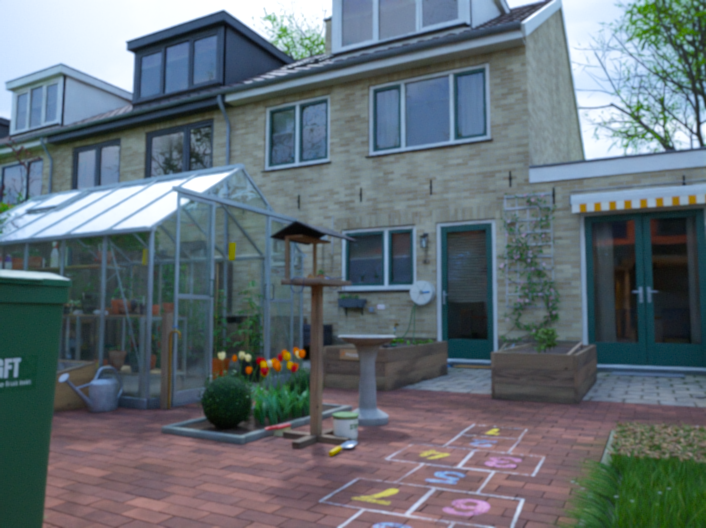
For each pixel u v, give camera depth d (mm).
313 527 2165
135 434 3821
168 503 2427
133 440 3637
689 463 2865
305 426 4147
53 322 1890
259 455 3280
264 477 2838
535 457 3243
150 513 2301
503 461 3153
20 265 6051
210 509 2356
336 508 2382
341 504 2431
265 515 2295
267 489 2640
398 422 4320
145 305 5164
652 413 4660
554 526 2169
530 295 8709
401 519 2252
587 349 6013
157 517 2257
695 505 2311
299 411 4428
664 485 2469
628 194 8025
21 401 1789
